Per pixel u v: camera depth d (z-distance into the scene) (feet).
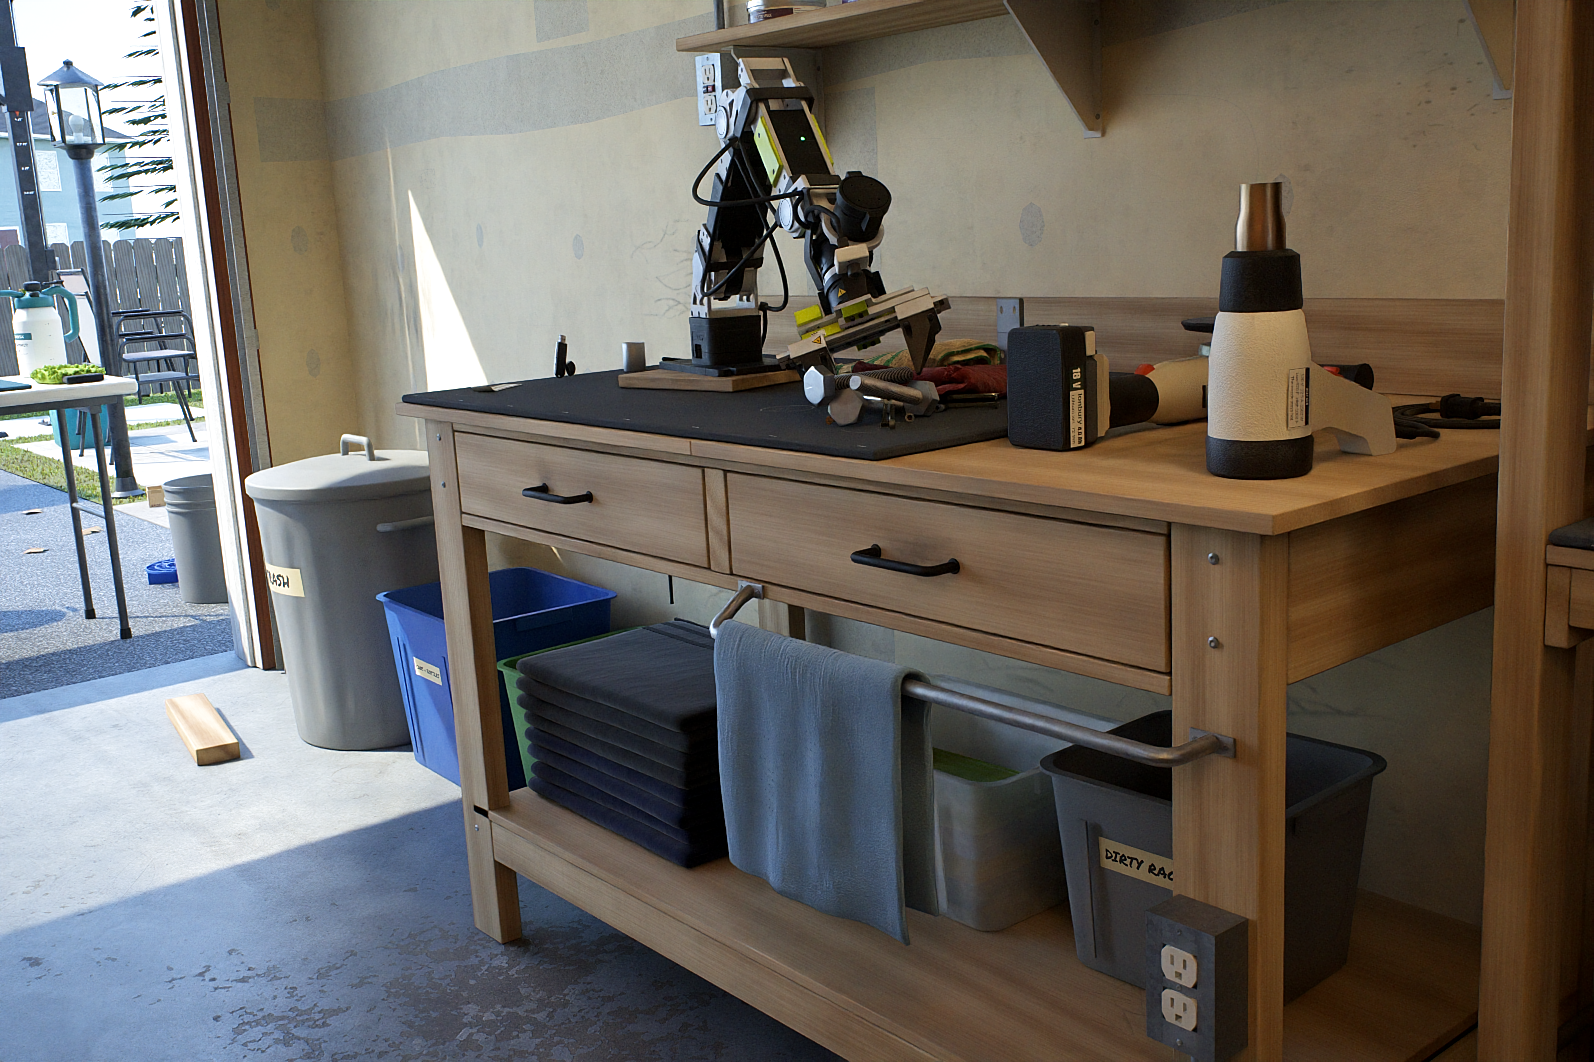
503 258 11.129
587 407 6.602
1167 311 6.701
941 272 7.796
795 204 5.925
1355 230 6.038
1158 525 4.246
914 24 7.382
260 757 11.007
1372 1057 5.131
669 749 6.904
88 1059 6.984
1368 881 6.474
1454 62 5.633
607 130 9.856
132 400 38.267
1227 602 4.112
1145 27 6.625
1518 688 3.911
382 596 10.504
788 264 8.703
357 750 11.048
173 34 12.340
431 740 10.391
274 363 13.005
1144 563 4.305
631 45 9.504
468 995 7.390
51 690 13.001
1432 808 6.192
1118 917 5.637
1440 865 6.206
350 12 12.347
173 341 39.277
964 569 4.858
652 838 7.088
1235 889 4.248
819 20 7.124
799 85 6.422
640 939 6.798
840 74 8.122
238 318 12.596
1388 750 6.301
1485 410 5.172
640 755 7.104
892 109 7.873
